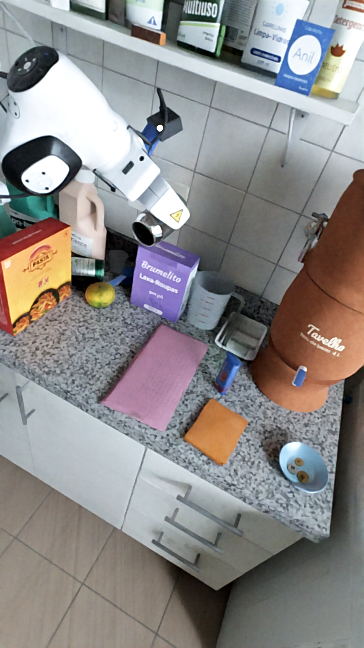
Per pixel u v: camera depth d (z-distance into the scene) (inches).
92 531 51.36
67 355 31.16
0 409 40.65
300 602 29.15
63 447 39.09
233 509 30.54
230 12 24.30
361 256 22.00
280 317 29.50
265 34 22.38
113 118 18.10
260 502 25.98
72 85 15.62
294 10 21.40
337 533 28.63
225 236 37.99
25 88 15.06
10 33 35.09
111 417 28.08
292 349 28.52
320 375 28.50
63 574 46.88
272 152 31.21
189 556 42.36
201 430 28.13
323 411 33.46
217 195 35.69
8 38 35.47
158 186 20.67
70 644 42.28
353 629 21.74
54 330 32.97
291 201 32.97
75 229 38.20
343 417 39.20
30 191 18.98
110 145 18.38
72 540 49.94
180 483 31.94
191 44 24.01
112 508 44.11
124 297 39.02
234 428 29.11
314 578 28.73
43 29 33.50
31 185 18.65
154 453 30.67
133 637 44.00
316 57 19.64
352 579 24.00
